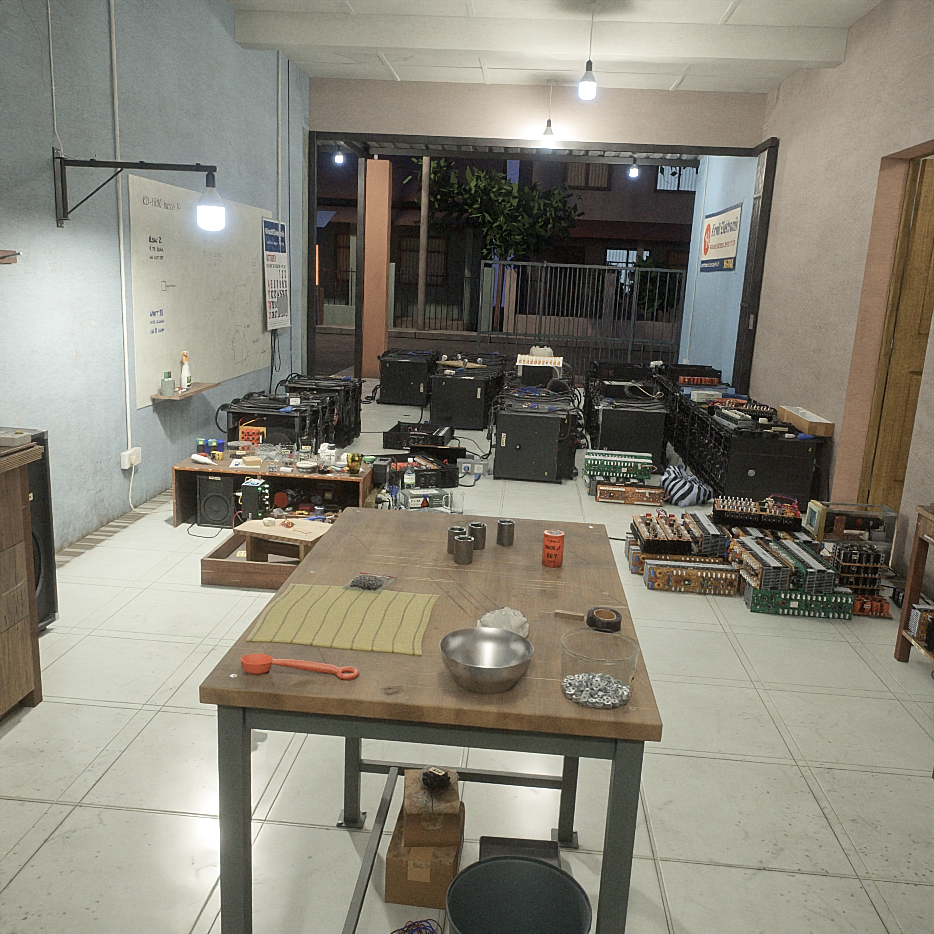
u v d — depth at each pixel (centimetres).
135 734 257.3
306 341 843.3
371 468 469.4
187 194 534.5
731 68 687.5
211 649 316.5
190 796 228.8
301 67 757.0
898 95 481.1
